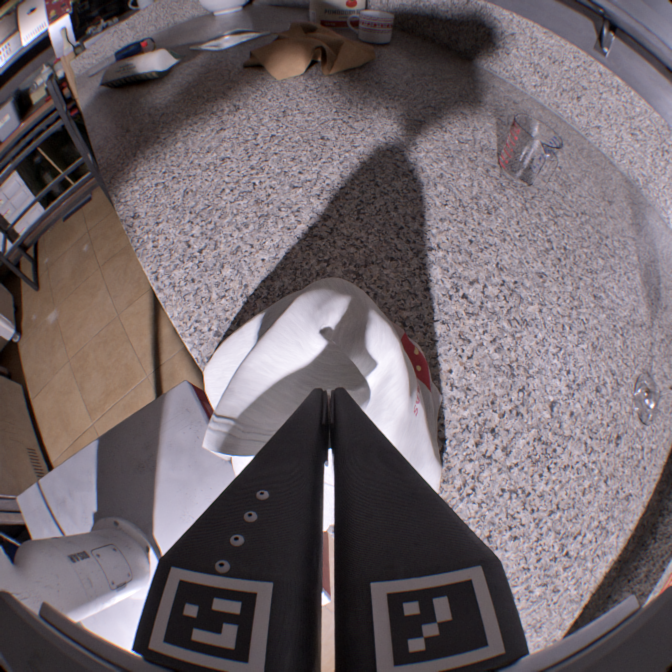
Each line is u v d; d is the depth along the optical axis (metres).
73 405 1.042
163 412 0.377
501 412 0.252
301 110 0.395
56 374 1.082
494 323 0.282
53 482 0.320
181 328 0.270
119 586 0.212
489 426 0.248
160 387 1.098
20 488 0.634
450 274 0.298
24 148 0.993
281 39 0.438
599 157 0.431
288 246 0.303
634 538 0.193
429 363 0.266
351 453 0.075
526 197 0.349
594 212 0.357
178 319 0.273
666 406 0.251
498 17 0.378
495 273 0.302
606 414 0.250
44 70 0.603
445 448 0.241
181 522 0.327
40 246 1.343
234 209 0.320
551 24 0.310
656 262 0.338
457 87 0.460
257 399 0.156
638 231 0.359
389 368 0.168
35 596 0.086
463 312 0.284
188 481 0.347
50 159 1.006
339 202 0.326
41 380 1.065
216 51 0.526
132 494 0.333
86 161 0.998
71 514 0.307
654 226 0.376
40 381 1.063
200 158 0.353
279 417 0.153
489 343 0.274
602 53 0.268
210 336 0.268
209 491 0.345
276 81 0.437
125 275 1.266
